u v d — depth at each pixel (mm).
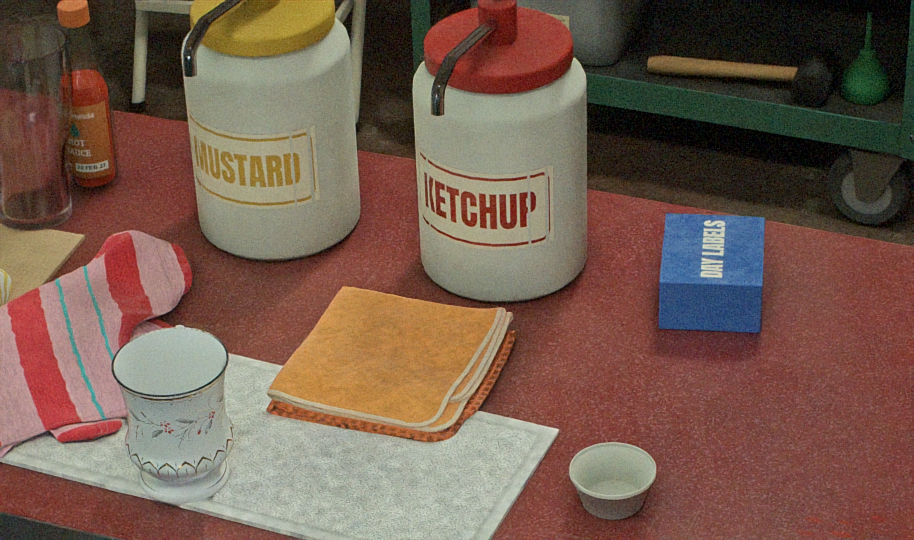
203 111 2018
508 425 1909
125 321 1976
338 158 2058
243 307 2044
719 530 1816
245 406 1935
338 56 2010
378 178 2189
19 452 1898
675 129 4015
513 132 1932
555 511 1837
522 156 1947
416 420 1897
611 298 2041
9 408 1916
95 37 4299
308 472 1871
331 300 2048
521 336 2004
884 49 3831
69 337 1960
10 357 1954
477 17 1981
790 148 3964
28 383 1930
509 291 2025
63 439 1900
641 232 2115
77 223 2147
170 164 2216
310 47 1993
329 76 2006
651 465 1832
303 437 1904
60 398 1923
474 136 1936
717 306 1987
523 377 1962
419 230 2124
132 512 1847
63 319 1993
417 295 2051
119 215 2155
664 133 4006
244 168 2032
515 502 1846
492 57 1930
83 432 1896
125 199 2174
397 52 4227
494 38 1938
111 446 1901
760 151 3959
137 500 1858
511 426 1908
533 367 1972
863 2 3948
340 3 3947
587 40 3774
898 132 3622
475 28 1965
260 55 1975
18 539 1864
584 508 1839
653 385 1951
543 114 1932
